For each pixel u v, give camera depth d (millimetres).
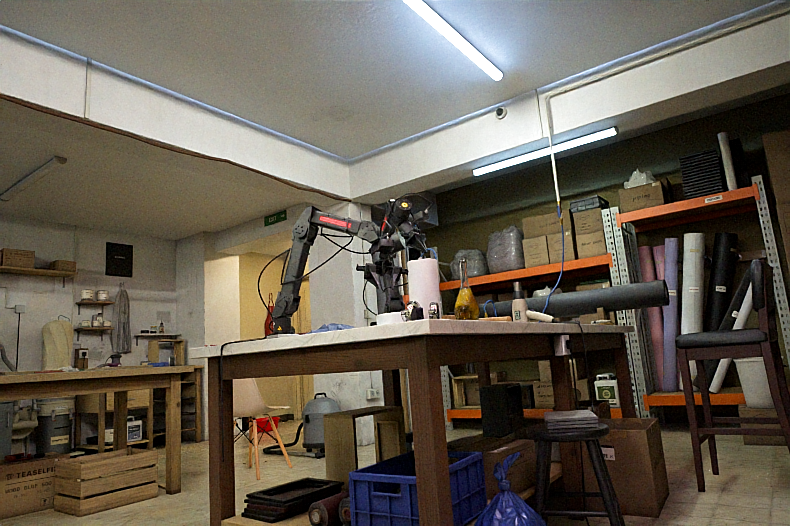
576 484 2245
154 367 3267
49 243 5372
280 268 7872
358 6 2912
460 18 3082
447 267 6175
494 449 2007
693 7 3125
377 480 1570
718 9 3160
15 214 5102
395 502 1537
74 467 2959
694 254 4300
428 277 1897
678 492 2512
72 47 3067
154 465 3265
